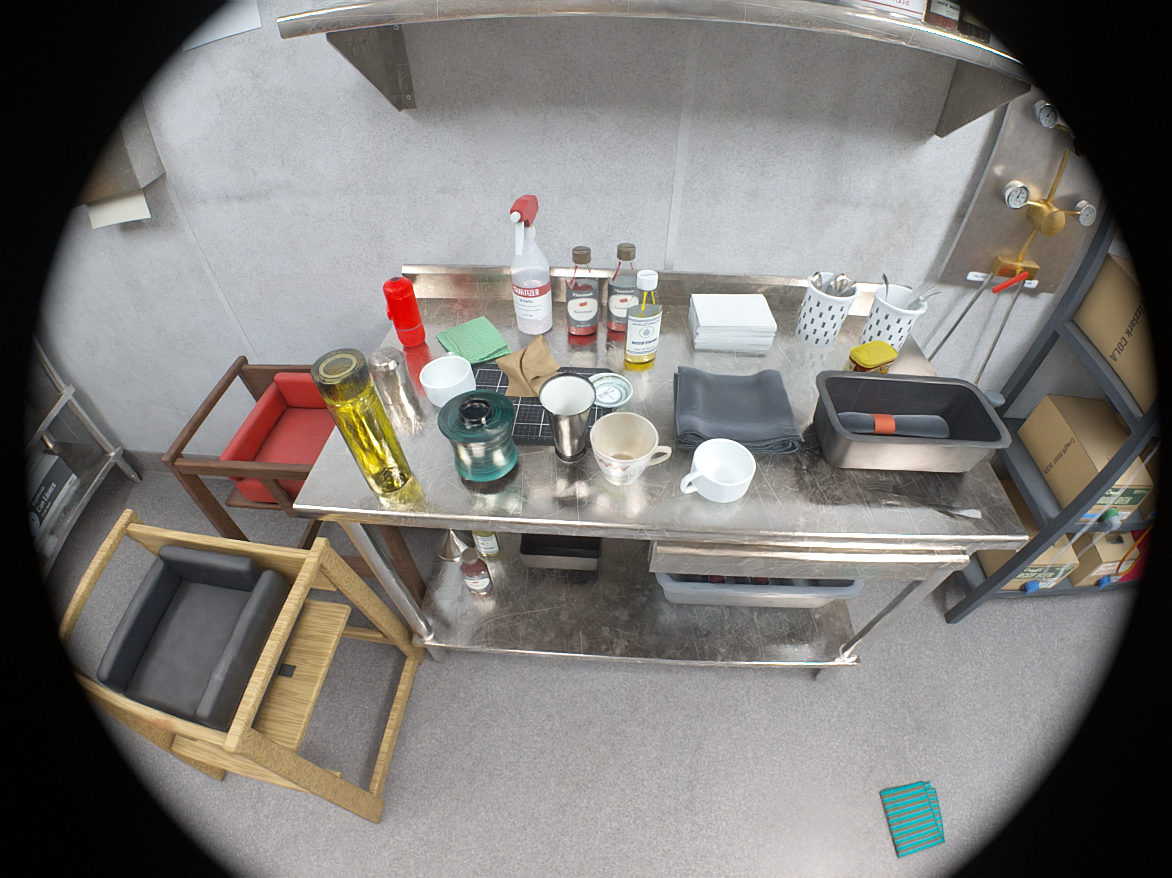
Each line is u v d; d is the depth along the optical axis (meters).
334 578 0.951
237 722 0.677
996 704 1.318
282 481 1.157
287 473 1.051
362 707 1.344
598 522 0.765
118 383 1.547
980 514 0.752
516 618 1.317
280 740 0.851
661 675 1.423
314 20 0.595
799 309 1.171
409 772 1.234
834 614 1.321
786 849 1.109
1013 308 1.157
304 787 0.835
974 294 1.142
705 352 1.059
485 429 0.730
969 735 1.265
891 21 0.560
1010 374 1.312
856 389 0.873
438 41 0.837
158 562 0.908
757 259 1.131
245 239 1.146
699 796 1.204
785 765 1.249
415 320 1.020
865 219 1.038
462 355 1.029
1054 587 1.406
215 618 0.915
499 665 1.440
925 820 1.117
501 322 1.133
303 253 1.174
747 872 1.078
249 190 1.053
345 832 1.123
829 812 1.163
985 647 1.444
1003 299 1.142
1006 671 1.384
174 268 1.208
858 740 1.283
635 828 1.155
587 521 0.766
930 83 0.821
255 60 0.846
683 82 0.873
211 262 1.195
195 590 0.953
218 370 1.481
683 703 1.368
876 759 1.245
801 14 0.572
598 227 1.099
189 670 0.839
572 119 0.935
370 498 0.793
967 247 1.023
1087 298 1.053
